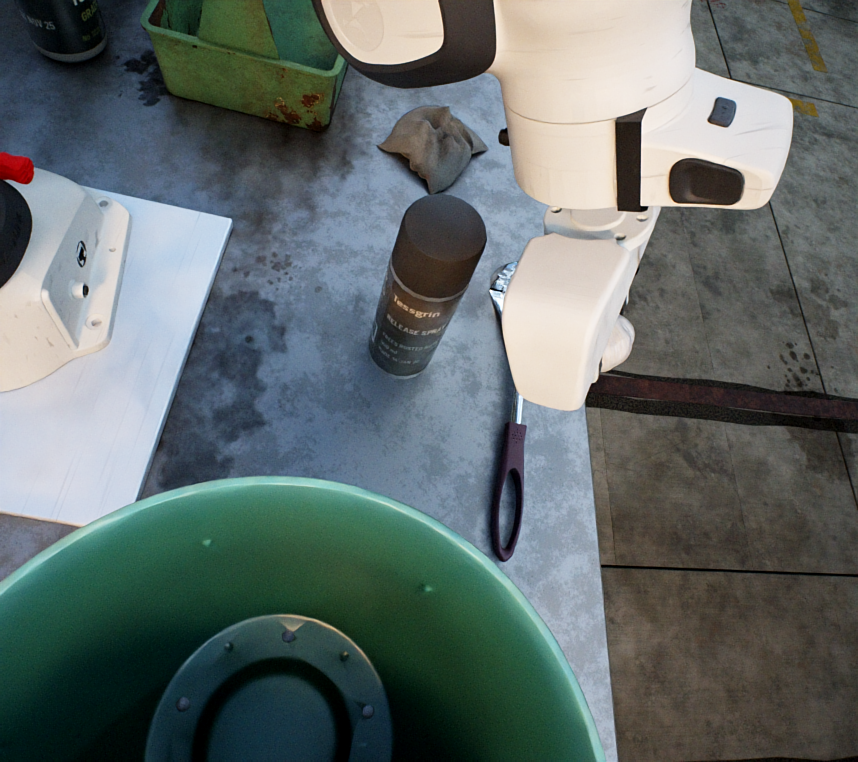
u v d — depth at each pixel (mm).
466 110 732
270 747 404
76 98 620
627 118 235
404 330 471
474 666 350
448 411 555
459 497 523
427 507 513
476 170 692
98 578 284
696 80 266
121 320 513
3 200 387
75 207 475
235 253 580
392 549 330
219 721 403
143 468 465
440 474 528
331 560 393
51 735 322
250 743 402
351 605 434
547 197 282
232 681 420
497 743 335
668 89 235
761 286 1908
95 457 461
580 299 278
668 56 229
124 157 601
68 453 458
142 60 661
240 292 563
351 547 358
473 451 544
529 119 256
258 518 314
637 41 219
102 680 359
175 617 397
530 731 298
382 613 422
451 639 366
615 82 229
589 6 206
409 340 484
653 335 1731
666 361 1701
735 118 250
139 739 393
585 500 546
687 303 1811
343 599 433
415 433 540
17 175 407
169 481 478
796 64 2522
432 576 329
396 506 269
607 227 315
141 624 371
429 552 301
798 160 2234
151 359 504
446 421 551
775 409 1705
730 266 1917
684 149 240
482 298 617
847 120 2420
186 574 366
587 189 267
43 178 469
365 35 257
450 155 662
